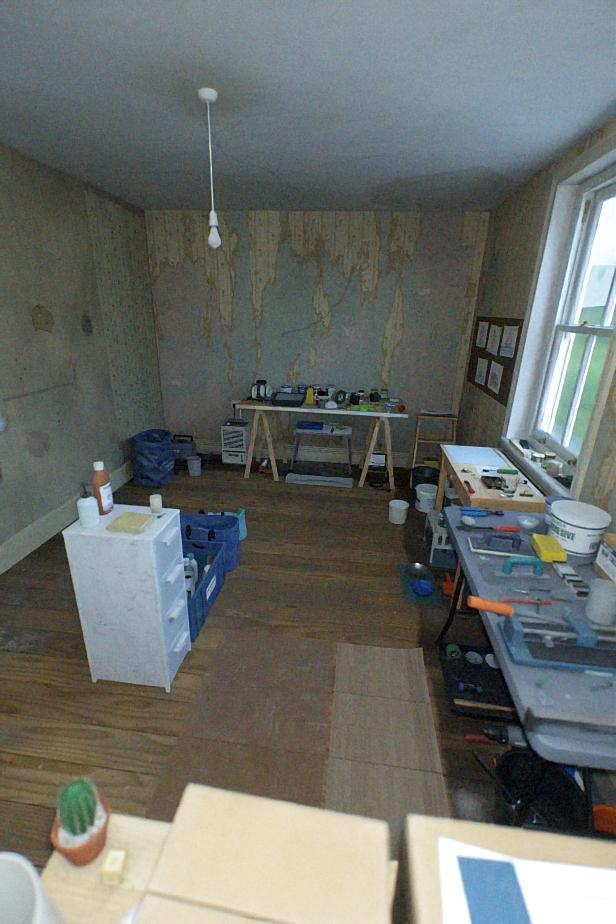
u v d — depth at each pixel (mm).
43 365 2982
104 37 1471
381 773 1612
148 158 2683
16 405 2770
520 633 1160
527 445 2804
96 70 1682
